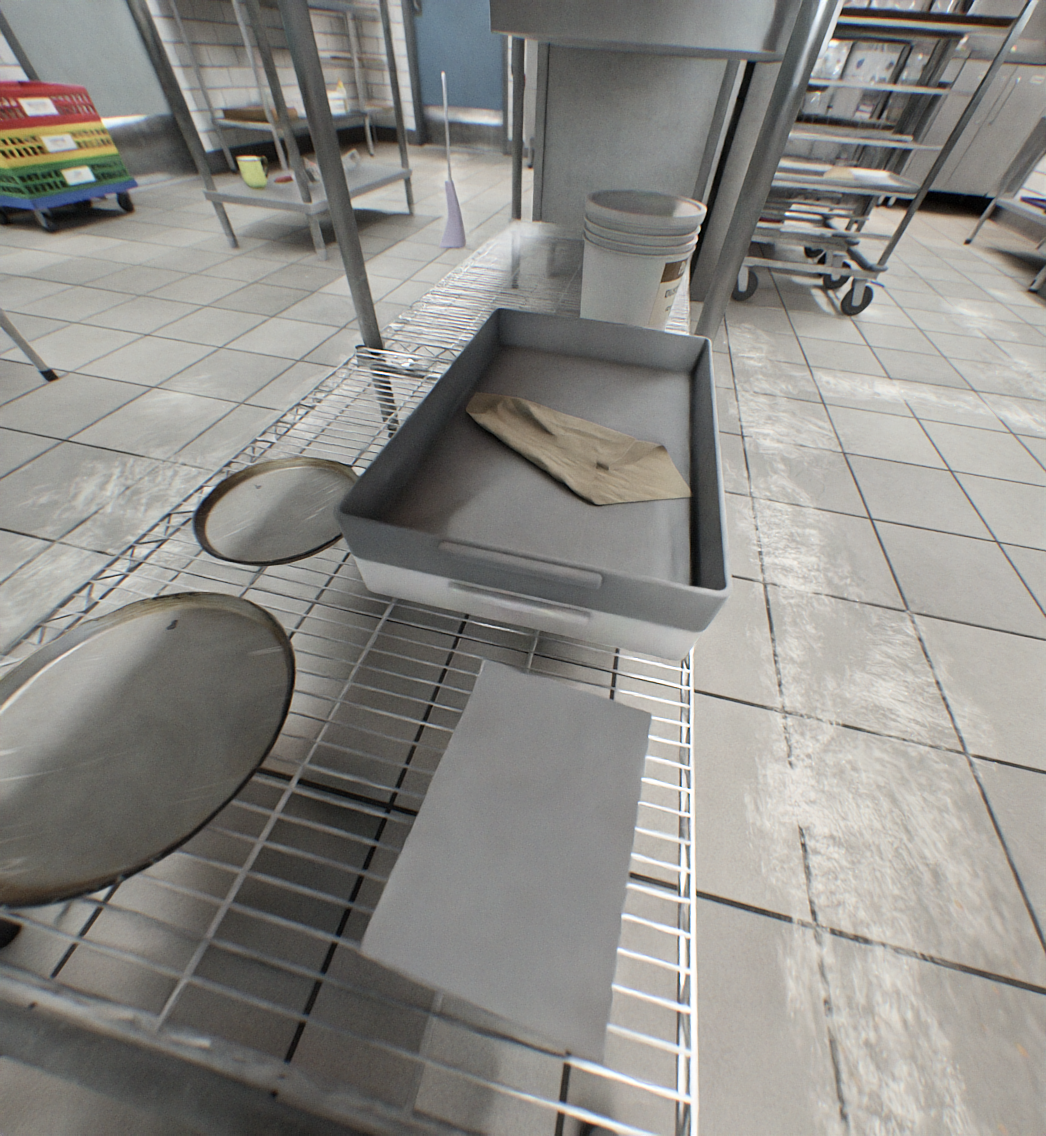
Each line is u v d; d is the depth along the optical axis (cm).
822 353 171.6
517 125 158.8
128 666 45.4
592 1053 24.4
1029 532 107.6
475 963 26.5
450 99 447.4
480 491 55.0
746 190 64.7
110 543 89.7
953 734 72.7
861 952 53.8
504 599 45.1
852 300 195.1
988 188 354.5
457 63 426.9
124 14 259.9
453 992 25.7
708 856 59.5
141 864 33.9
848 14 140.0
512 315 79.1
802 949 53.7
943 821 64.0
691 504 55.5
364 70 436.3
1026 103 319.0
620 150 171.9
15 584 82.0
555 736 35.7
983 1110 46.0
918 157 350.5
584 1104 44.8
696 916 55.2
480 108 447.4
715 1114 44.8
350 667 74.7
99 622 47.3
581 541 50.2
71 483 100.6
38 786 37.9
